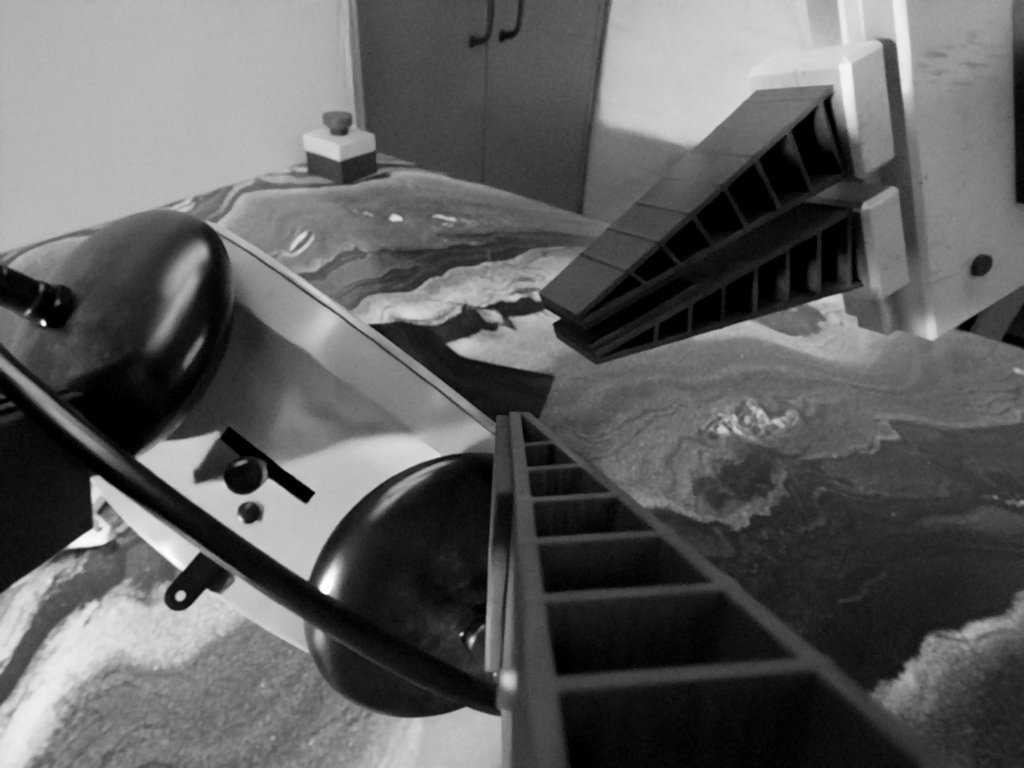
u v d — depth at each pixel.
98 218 0.761
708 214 0.169
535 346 0.613
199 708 0.334
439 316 0.646
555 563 0.057
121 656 0.353
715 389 0.575
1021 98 0.168
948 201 0.174
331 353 0.114
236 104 0.846
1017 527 0.464
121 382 0.100
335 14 0.917
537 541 0.057
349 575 0.099
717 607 0.050
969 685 0.367
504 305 0.670
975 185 0.175
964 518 0.468
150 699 0.336
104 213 0.764
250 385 0.120
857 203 0.167
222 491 0.116
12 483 0.087
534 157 1.546
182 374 0.101
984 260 0.183
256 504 0.116
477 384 0.559
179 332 0.101
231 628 0.369
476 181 1.396
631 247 0.159
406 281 0.699
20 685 0.339
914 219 0.175
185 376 0.101
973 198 0.177
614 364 0.597
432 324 0.634
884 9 0.153
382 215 0.832
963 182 0.173
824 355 0.628
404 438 0.116
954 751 0.338
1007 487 0.496
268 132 0.899
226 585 0.116
